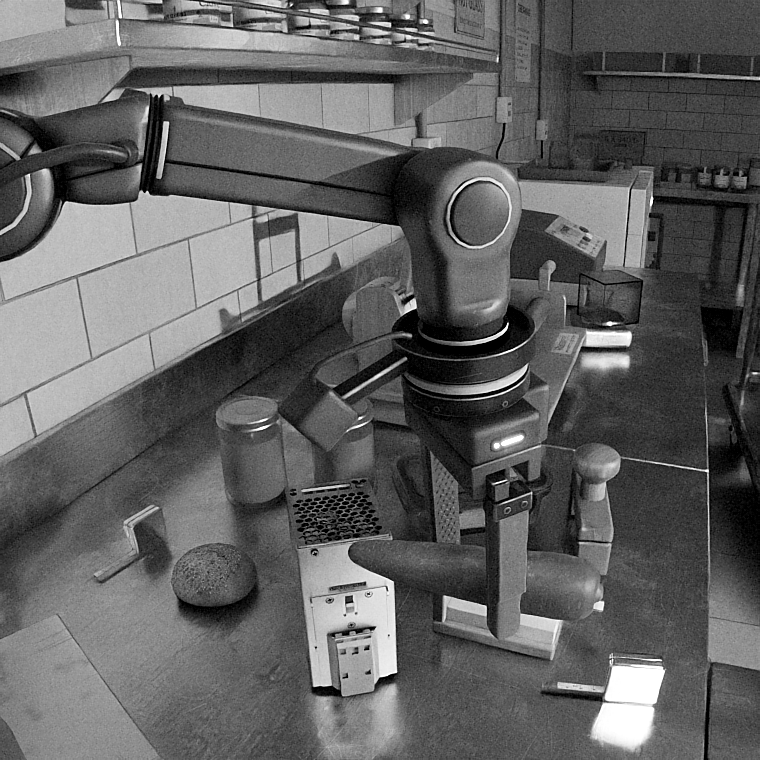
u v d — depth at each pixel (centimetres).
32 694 47.0
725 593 175.0
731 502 215.1
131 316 81.5
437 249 28.6
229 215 97.1
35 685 47.8
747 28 314.7
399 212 30.3
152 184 27.2
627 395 95.8
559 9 313.0
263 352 107.6
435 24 161.5
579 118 367.0
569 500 68.9
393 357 31.8
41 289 68.3
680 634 52.7
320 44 70.4
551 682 48.4
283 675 50.8
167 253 86.0
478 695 48.4
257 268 105.8
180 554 65.2
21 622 55.8
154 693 48.9
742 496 217.9
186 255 89.6
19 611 57.1
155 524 65.5
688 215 362.7
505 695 48.2
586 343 112.0
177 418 89.8
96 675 49.1
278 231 109.8
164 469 80.5
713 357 333.6
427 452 40.2
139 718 46.6
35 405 69.5
